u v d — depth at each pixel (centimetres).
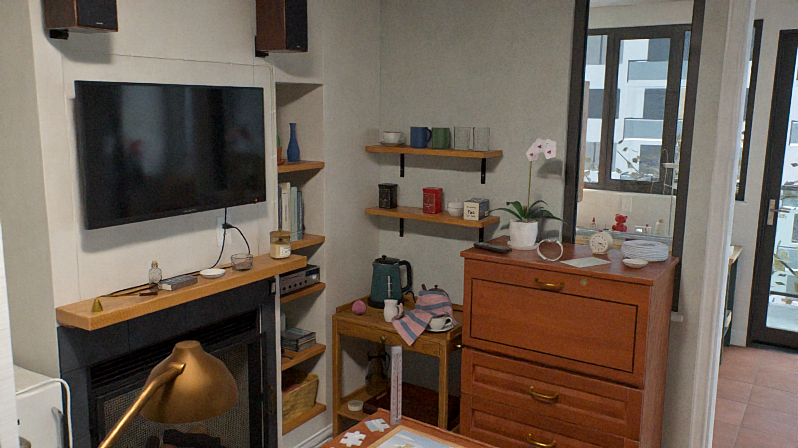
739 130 252.3
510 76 293.1
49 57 192.4
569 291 246.9
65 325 201.2
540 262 251.4
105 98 196.3
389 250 341.1
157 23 220.7
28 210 201.4
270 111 267.8
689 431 273.0
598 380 246.3
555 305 250.6
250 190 248.7
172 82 227.8
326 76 295.2
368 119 324.9
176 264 237.0
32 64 189.5
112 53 207.8
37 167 195.6
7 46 194.9
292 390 311.0
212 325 277.7
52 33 191.8
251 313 271.9
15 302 212.9
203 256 246.9
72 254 204.1
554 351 253.4
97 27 183.3
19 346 215.2
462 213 303.8
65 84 197.0
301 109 302.6
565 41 278.0
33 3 187.3
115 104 199.1
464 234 316.3
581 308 245.3
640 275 234.3
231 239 257.6
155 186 213.7
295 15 246.3
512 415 267.0
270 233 263.8
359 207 326.1
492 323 266.1
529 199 296.2
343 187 313.7
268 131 268.4
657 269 243.1
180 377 101.2
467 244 316.1
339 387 313.4
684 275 265.5
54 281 200.3
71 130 199.8
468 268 268.5
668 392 275.3
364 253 333.7
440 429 212.3
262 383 275.0
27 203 201.2
